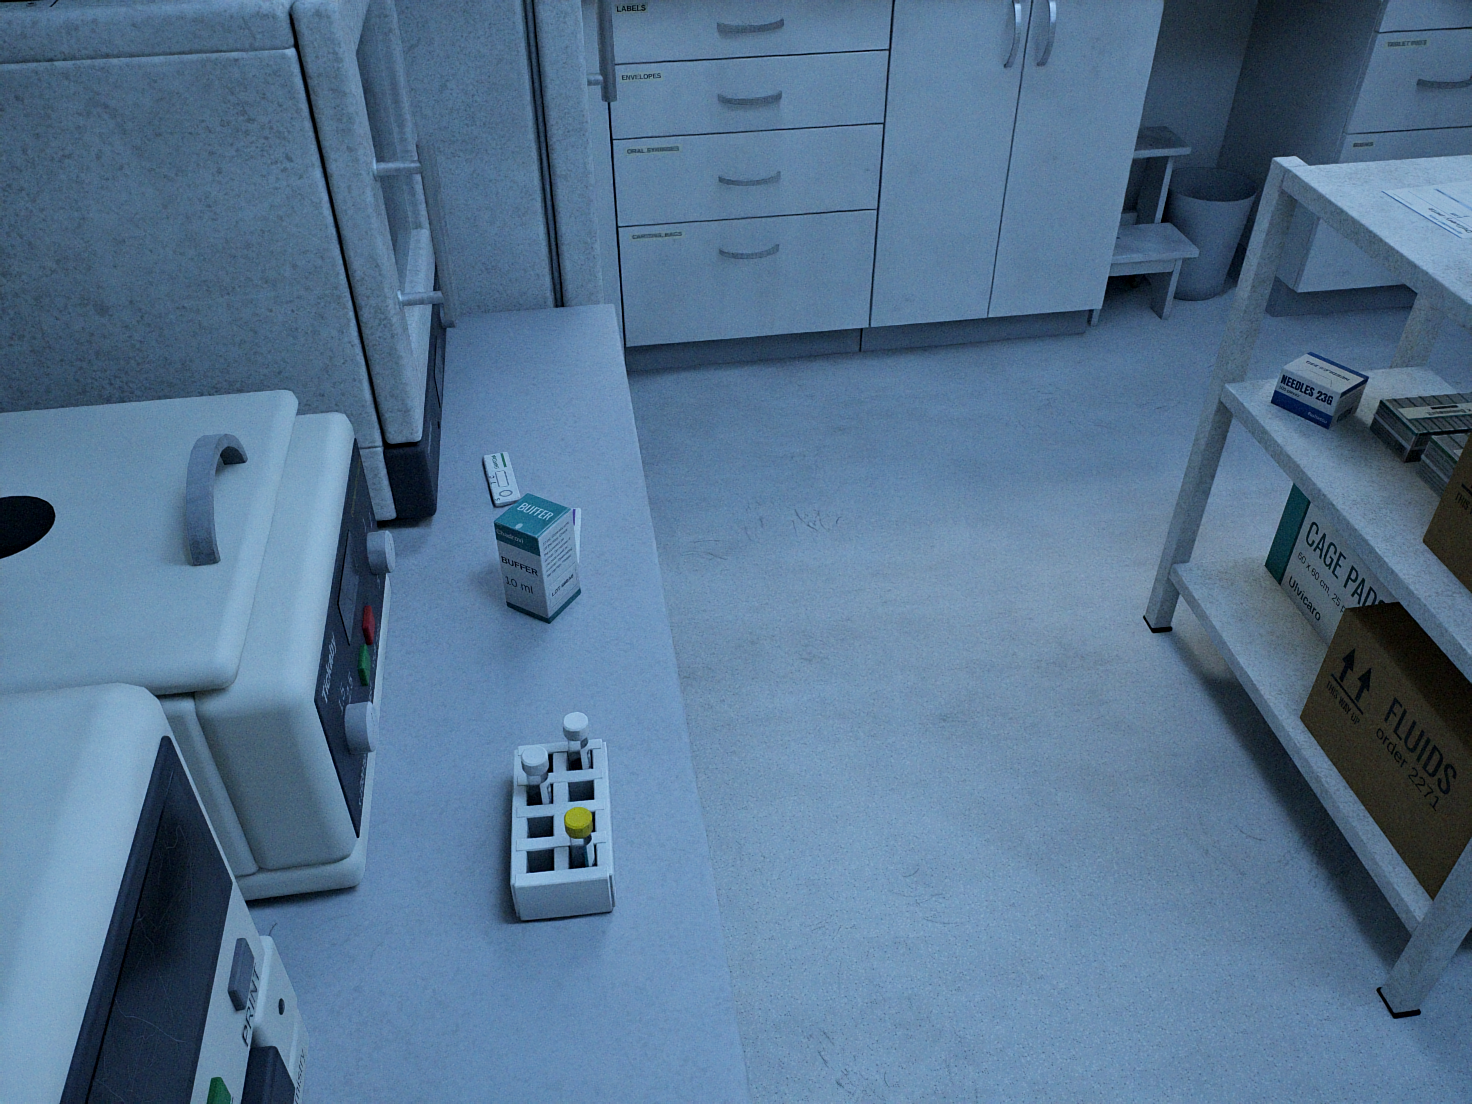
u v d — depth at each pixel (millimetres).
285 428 756
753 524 2463
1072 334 3063
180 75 741
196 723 605
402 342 876
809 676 2124
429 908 702
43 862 394
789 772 1954
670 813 755
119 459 724
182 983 445
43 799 414
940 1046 1591
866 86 2530
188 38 729
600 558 950
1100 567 2349
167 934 435
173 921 442
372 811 758
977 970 1676
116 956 391
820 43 2461
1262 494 2530
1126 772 1950
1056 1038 1598
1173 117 3199
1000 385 2875
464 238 1233
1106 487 2553
